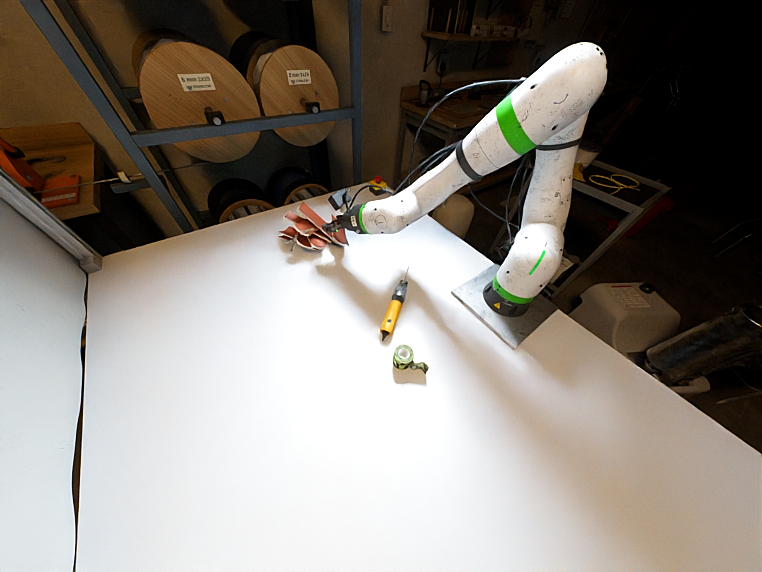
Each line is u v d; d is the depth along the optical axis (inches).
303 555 17.66
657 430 24.61
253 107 43.12
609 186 55.29
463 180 25.19
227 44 54.69
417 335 29.96
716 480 22.22
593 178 58.17
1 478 15.84
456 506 19.88
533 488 20.95
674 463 22.85
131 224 65.20
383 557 17.83
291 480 20.31
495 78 106.43
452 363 27.86
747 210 122.99
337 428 22.94
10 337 20.14
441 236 43.38
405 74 82.52
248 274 34.77
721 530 20.04
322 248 37.52
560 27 110.63
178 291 32.11
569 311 73.80
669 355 48.92
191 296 31.72
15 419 17.99
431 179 26.91
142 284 32.50
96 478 19.74
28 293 23.75
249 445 21.69
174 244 37.86
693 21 167.60
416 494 20.21
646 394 26.93
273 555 17.58
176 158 61.92
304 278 34.92
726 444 24.20
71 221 37.39
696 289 83.46
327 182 90.95
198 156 43.01
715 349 43.21
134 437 21.61
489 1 83.61
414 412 24.25
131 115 49.61
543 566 18.06
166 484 19.72
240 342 27.97
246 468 20.65
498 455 22.34
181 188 62.04
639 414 25.50
